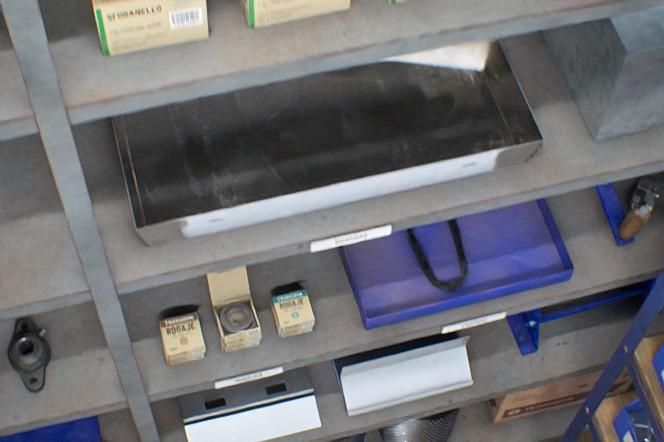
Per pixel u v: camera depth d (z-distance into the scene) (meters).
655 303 1.727
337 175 1.540
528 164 1.560
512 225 1.951
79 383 1.785
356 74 1.627
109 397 1.775
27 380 1.771
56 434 2.119
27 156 1.544
